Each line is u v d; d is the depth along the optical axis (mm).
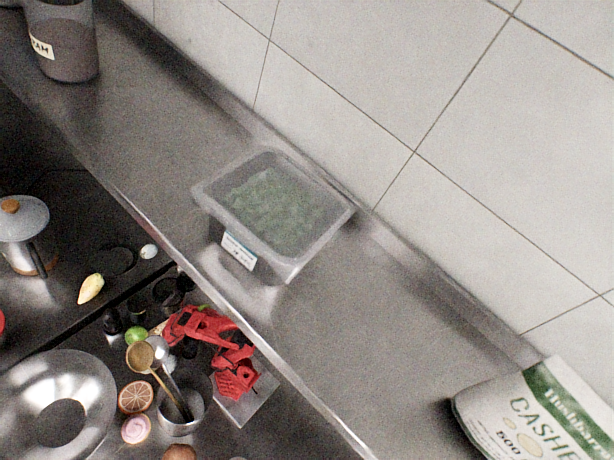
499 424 451
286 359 499
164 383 830
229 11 642
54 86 662
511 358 606
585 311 506
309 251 489
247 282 549
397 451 472
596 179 424
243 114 728
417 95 506
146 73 756
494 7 405
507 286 562
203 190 497
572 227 464
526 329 578
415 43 475
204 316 847
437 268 620
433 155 534
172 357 958
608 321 493
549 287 521
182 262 548
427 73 484
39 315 959
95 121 643
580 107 401
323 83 593
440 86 482
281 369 509
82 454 803
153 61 785
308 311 550
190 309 865
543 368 402
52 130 630
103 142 622
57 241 1084
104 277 1063
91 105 662
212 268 545
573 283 497
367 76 539
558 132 425
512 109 443
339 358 522
